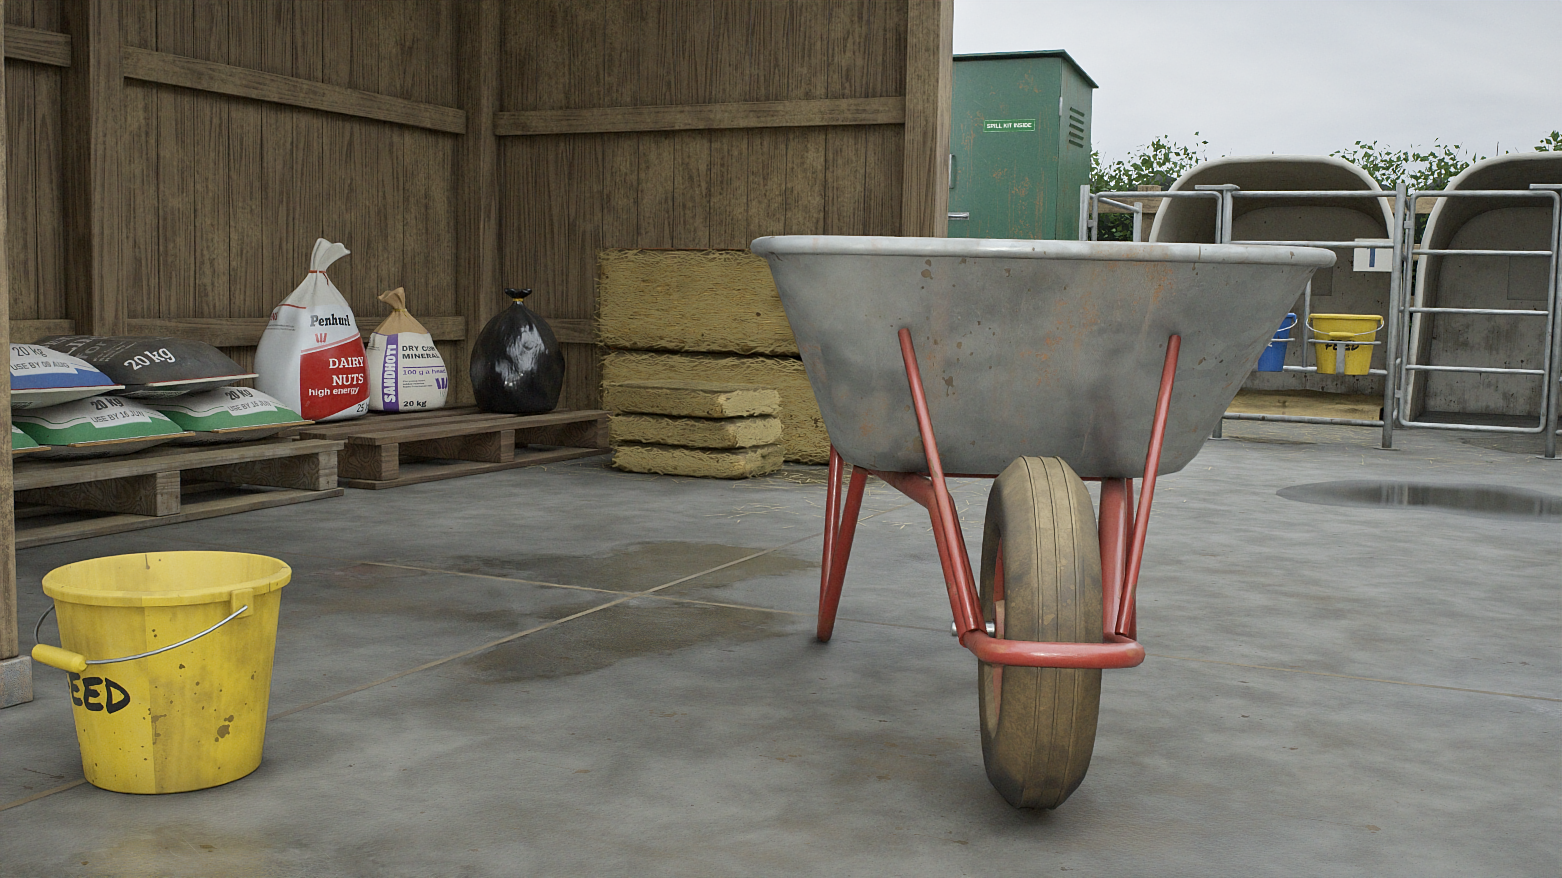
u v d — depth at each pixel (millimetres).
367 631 2391
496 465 4544
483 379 4885
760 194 5476
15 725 1831
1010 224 8397
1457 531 3729
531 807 1593
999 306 1640
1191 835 1548
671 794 1645
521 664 2204
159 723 1580
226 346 4845
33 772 1657
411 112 5544
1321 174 7358
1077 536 1484
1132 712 2015
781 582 2883
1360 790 1701
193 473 4028
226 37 4759
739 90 5479
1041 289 1619
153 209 4539
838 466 2445
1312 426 6964
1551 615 2708
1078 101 8613
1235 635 2499
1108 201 6684
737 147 5500
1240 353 1691
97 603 1540
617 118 5649
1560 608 2774
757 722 1932
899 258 1596
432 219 5767
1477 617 2680
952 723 1946
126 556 1750
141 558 1761
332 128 5231
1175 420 1765
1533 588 2973
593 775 1704
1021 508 1520
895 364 1716
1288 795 1680
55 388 3204
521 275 5935
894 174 5256
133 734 1579
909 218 5120
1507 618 2675
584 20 5727
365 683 2076
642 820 1561
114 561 1739
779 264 1658
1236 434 6435
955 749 1833
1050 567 1466
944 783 1703
